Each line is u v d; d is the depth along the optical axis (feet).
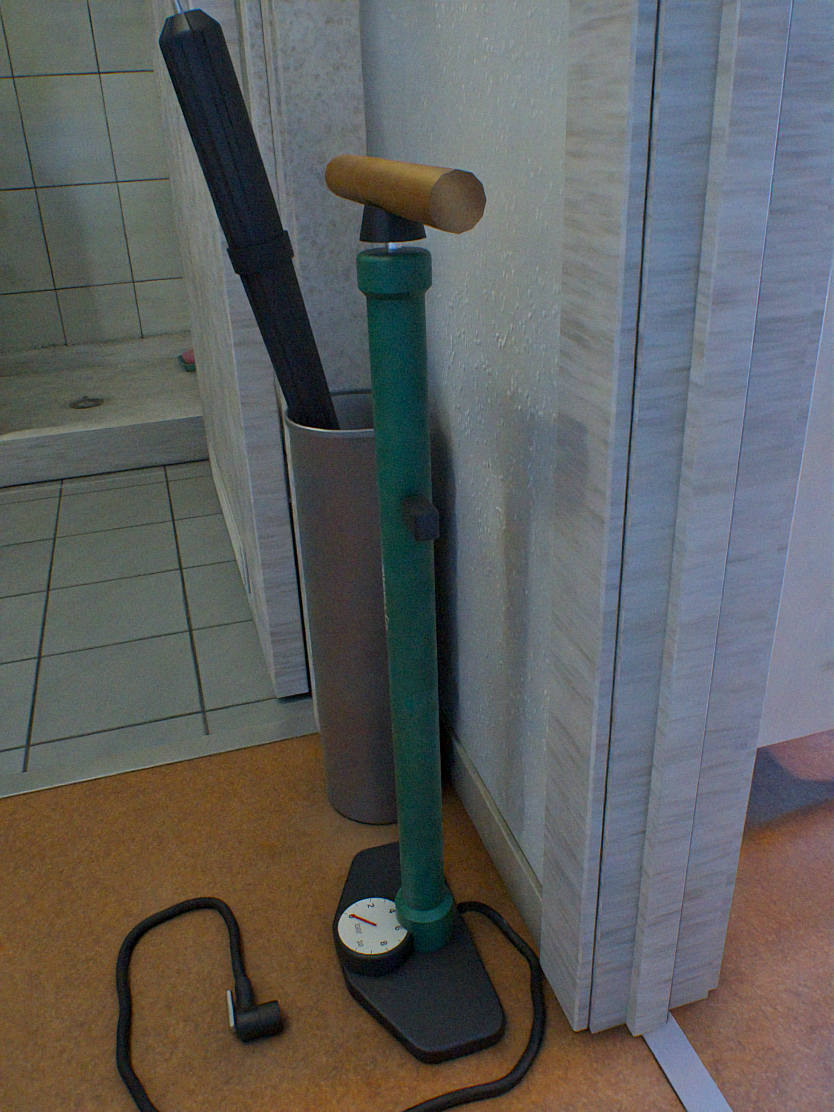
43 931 2.645
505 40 1.835
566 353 1.706
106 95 7.358
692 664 1.793
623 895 2.092
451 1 2.075
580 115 1.507
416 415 1.834
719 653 1.860
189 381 7.502
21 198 7.491
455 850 2.871
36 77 7.169
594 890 2.076
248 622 4.212
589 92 1.466
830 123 1.449
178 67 2.037
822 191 1.495
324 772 3.094
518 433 2.115
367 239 1.688
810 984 2.379
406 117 2.530
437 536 1.838
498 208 2.012
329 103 2.421
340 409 2.739
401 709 2.149
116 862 2.883
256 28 2.417
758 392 1.623
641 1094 2.136
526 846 2.553
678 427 1.606
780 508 1.748
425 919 2.419
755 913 2.596
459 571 2.749
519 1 1.745
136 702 3.673
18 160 7.371
